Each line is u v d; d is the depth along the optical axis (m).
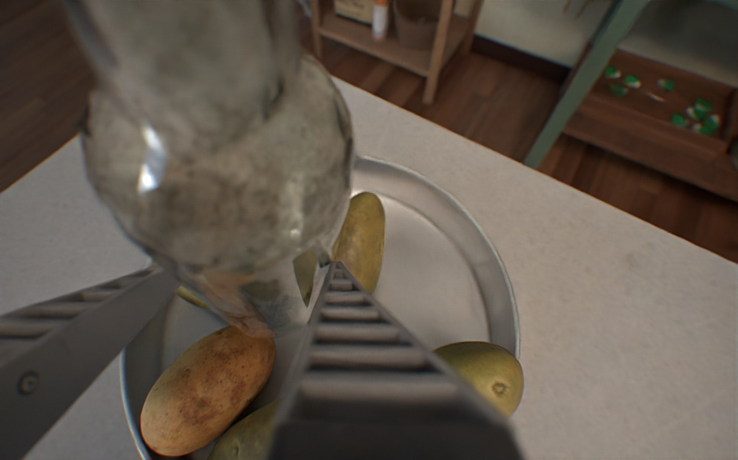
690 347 0.288
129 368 0.241
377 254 0.264
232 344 0.228
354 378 0.072
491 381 0.175
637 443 0.258
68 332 0.092
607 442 0.258
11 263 0.324
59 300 0.109
